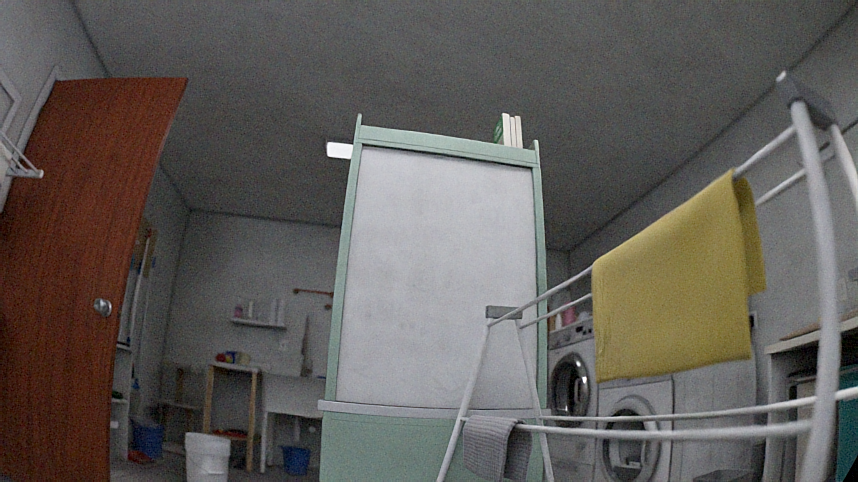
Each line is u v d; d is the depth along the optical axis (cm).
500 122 136.2
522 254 118.1
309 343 402.3
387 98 257.3
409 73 235.4
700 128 250.0
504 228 120.0
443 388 101.9
